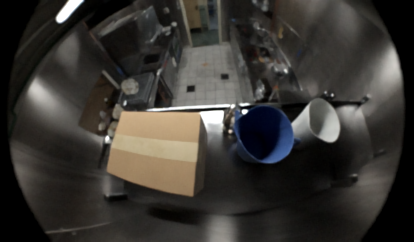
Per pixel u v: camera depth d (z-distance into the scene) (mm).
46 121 465
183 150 286
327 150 364
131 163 281
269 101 1245
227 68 2867
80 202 168
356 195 105
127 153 296
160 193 391
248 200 349
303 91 1011
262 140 441
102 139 1292
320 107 318
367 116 329
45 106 455
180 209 358
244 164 413
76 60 809
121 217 207
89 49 977
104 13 784
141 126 331
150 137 312
